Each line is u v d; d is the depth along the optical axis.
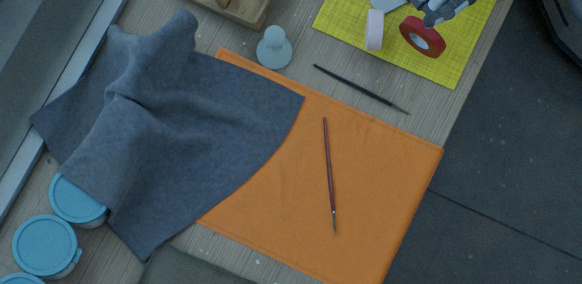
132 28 2.317
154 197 2.230
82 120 2.265
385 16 2.331
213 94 2.282
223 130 2.265
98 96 2.277
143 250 2.201
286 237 2.221
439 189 3.139
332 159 2.259
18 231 2.129
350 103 2.289
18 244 2.126
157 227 2.216
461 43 2.320
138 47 2.153
